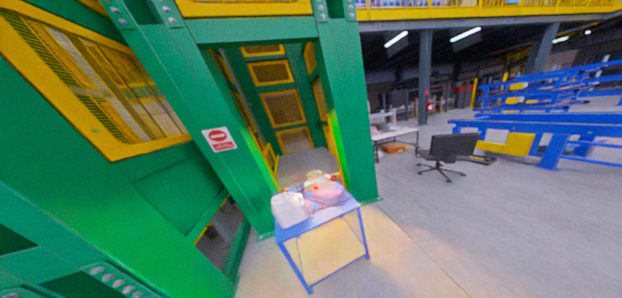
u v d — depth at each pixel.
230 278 0.972
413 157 2.500
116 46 0.769
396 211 1.391
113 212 0.530
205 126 0.943
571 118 1.733
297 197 0.776
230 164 1.069
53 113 0.476
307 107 2.814
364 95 1.172
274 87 2.655
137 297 0.543
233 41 0.846
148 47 0.753
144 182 0.684
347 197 0.883
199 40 0.804
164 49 0.773
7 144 0.381
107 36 0.747
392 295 0.807
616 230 0.938
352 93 1.140
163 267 0.620
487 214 1.202
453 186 1.607
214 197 1.122
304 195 0.987
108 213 0.517
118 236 0.521
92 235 0.465
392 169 2.207
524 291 0.740
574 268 0.794
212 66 0.926
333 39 0.976
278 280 0.974
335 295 0.848
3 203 0.369
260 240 1.309
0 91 0.398
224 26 0.812
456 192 1.509
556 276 0.775
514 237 0.996
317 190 1.021
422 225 1.200
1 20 0.444
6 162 0.371
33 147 0.417
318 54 1.074
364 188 1.529
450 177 1.776
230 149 1.033
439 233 1.110
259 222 1.311
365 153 1.376
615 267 0.772
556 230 0.996
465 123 2.243
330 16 1.100
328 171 1.842
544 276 0.782
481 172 1.773
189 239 0.788
